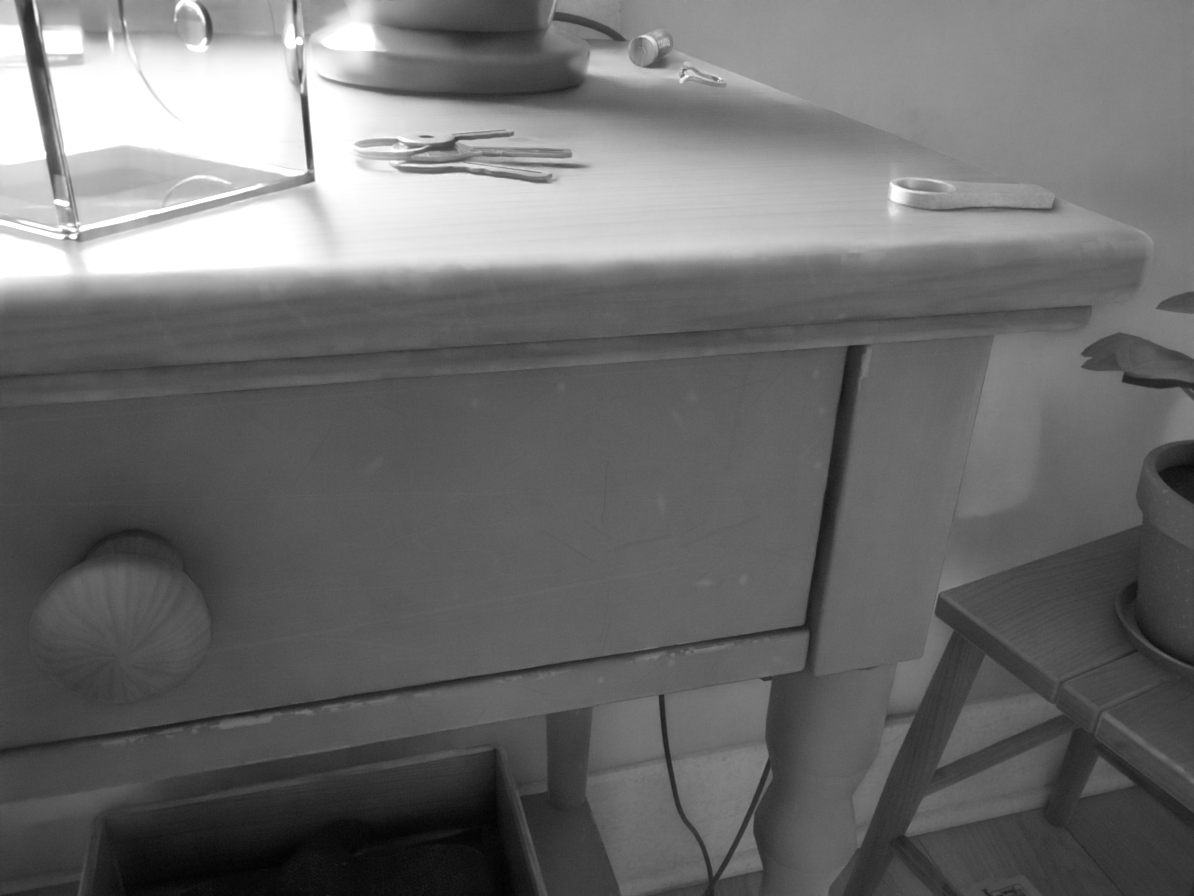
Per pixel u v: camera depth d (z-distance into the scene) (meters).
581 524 0.313
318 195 0.283
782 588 0.349
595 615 0.330
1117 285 0.294
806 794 0.405
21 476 0.258
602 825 1.003
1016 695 1.119
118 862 0.773
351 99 0.418
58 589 0.241
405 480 0.289
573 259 0.246
